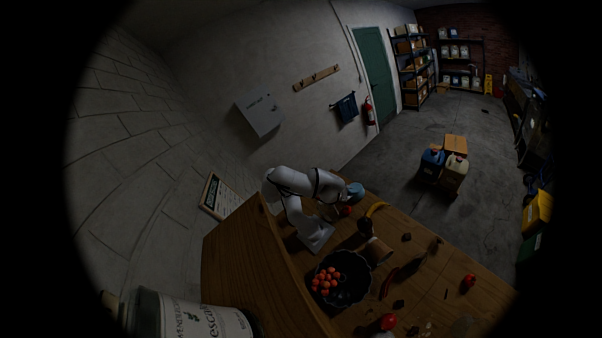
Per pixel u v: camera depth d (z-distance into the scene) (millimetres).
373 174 1901
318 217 814
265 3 784
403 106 2703
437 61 2293
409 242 477
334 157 2143
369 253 499
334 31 1284
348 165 2295
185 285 134
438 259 347
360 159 2261
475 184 914
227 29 780
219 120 1144
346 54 1518
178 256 166
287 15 959
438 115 2013
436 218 1028
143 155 205
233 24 780
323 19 1143
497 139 895
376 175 1861
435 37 1895
